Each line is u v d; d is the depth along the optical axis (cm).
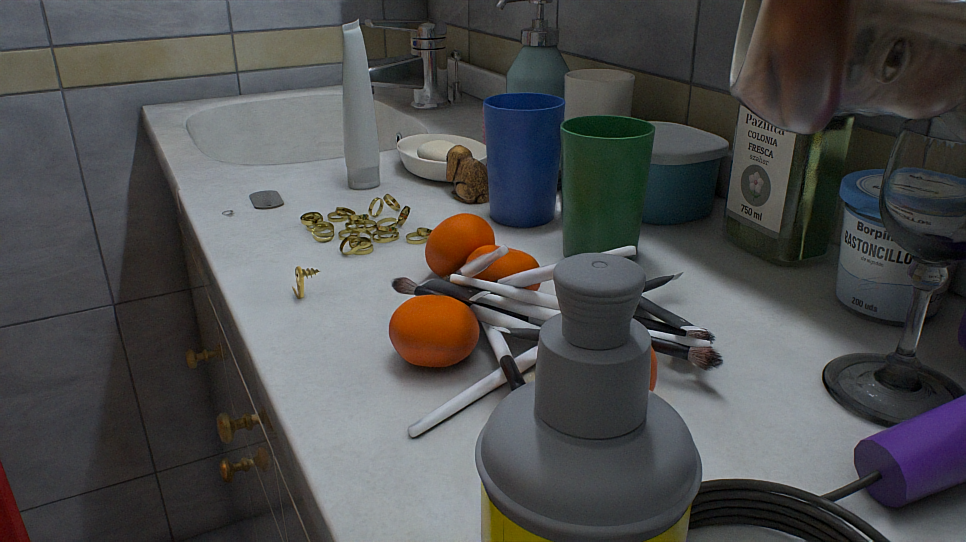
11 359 116.2
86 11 103.4
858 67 19.0
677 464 19.8
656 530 19.5
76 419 124.8
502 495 20.0
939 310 50.5
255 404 70.2
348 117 71.3
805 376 43.3
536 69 81.8
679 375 43.6
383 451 37.5
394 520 33.1
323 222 64.5
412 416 40.2
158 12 107.6
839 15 18.0
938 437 32.5
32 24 100.9
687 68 74.2
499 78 105.6
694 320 49.6
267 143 117.6
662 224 65.1
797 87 19.3
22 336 115.7
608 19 83.7
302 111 118.8
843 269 50.1
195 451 137.6
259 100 115.4
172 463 136.3
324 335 48.2
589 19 86.9
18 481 124.1
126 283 120.2
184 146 90.2
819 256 58.9
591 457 19.5
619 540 19.2
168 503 139.1
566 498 18.9
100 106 108.7
